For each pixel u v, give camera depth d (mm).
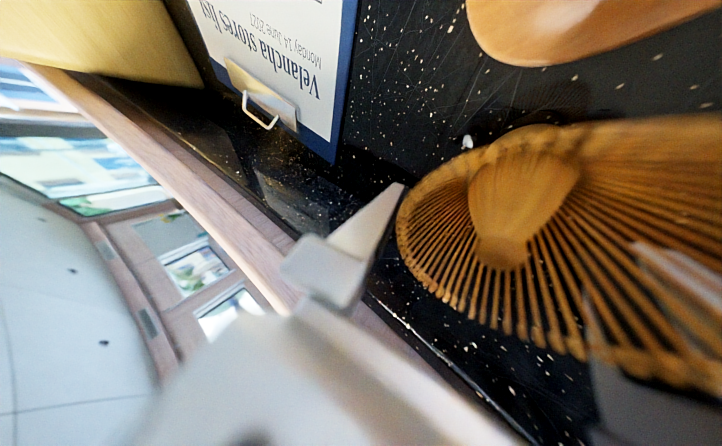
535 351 103
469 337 102
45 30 213
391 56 111
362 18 112
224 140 241
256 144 248
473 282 129
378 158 149
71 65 225
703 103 73
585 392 96
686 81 72
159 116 256
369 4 108
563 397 93
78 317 1819
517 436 83
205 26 208
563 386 96
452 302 56
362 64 123
